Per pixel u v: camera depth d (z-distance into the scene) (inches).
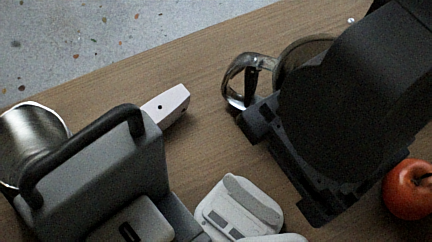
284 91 11.07
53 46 68.00
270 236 21.24
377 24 10.04
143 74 26.61
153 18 70.05
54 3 70.56
